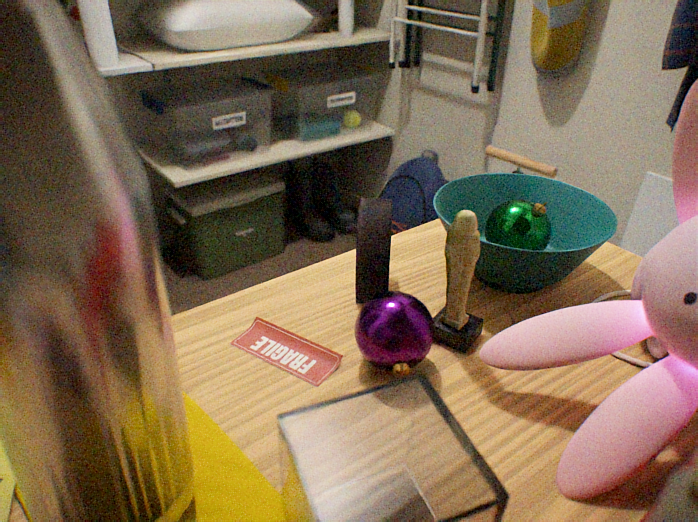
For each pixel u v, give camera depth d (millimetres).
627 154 1483
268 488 315
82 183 185
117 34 1834
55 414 216
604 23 1427
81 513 246
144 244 215
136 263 212
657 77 1362
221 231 1991
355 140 2103
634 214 1486
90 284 198
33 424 218
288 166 2472
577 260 441
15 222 177
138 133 2014
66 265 189
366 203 438
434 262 534
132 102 1955
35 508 251
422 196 1911
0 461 325
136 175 208
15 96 169
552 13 1377
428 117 2051
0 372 206
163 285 239
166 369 248
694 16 1153
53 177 179
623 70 1424
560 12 1368
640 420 317
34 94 172
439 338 430
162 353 242
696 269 305
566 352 355
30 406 213
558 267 441
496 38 1627
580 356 352
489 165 1883
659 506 138
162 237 2234
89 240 192
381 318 374
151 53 1667
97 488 241
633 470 309
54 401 213
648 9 1332
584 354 351
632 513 308
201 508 305
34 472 234
